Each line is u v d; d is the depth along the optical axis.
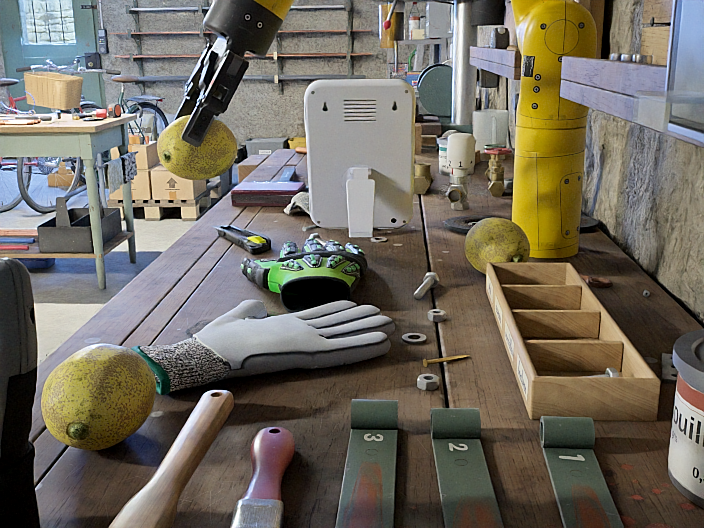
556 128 1.017
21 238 4.167
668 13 0.800
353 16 7.714
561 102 1.008
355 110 1.141
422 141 2.650
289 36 7.797
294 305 0.870
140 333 0.809
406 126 1.152
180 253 1.111
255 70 7.907
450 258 1.070
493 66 1.527
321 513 0.497
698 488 0.496
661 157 0.983
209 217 1.336
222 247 1.142
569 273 0.898
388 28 2.193
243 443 0.585
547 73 1.000
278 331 0.714
